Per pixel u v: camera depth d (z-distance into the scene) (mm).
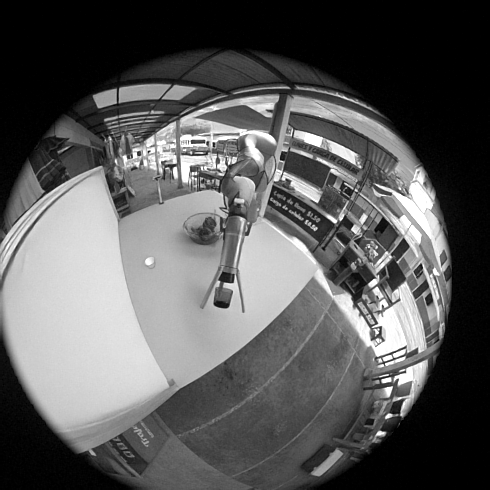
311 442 481
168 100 775
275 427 776
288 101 398
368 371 904
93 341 187
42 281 79
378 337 1149
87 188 347
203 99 913
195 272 802
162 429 686
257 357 1320
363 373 978
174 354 531
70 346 106
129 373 250
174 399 964
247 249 954
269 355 1335
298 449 454
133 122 1470
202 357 539
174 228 1040
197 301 697
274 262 906
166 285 734
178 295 706
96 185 499
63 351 82
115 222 972
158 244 920
